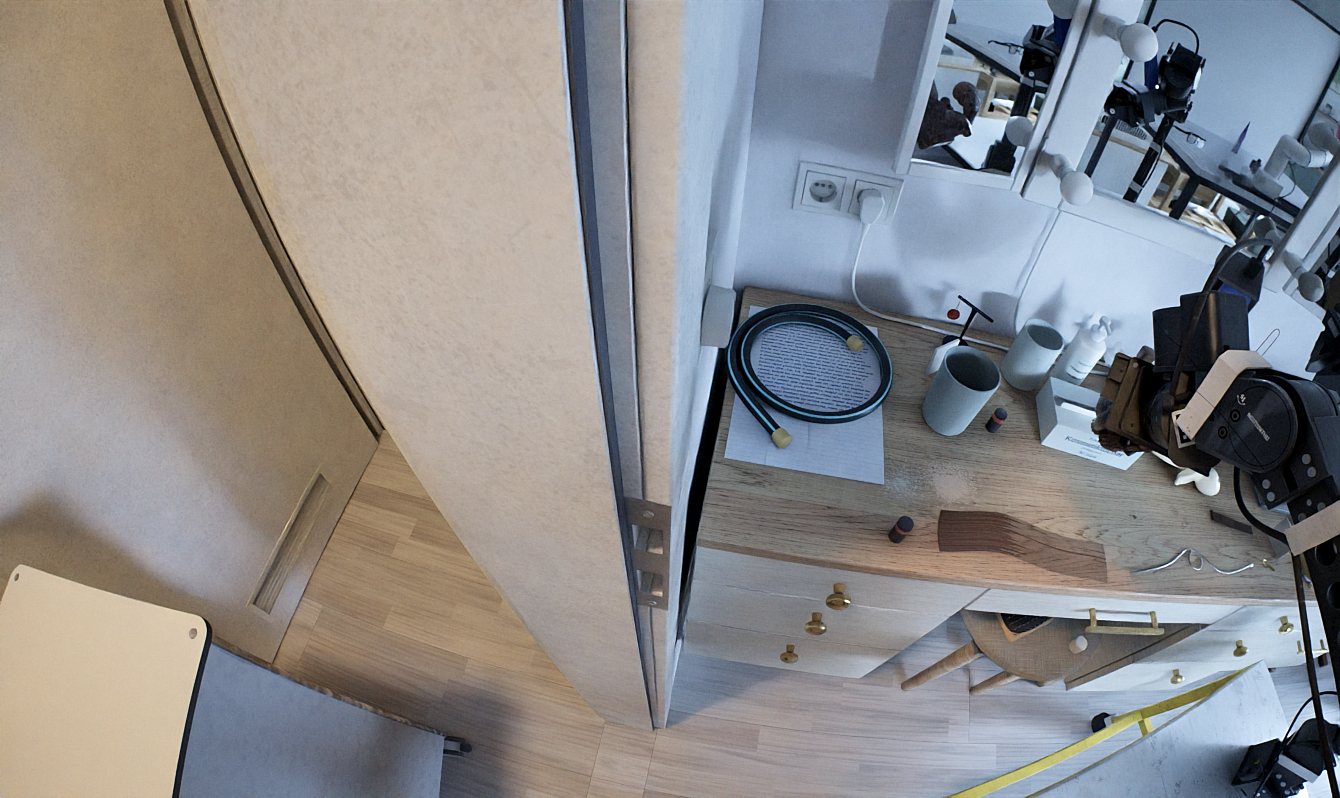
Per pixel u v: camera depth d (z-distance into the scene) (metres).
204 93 0.723
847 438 0.729
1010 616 0.837
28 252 0.455
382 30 0.104
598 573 0.344
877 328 0.867
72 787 0.267
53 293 0.516
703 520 0.651
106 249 0.603
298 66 0.112
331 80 0.115
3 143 0.361
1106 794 0.551
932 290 0.850
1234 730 0.569
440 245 0.156
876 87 0.623
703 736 1.127
